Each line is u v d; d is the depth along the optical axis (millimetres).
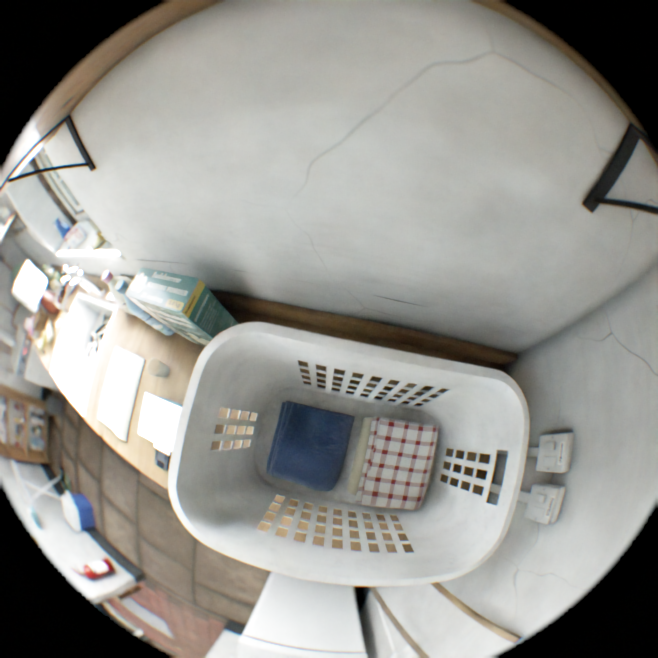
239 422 420
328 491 456
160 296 335
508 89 71
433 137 155
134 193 261
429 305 438
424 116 137
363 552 254
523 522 257
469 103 106
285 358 402
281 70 109
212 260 452
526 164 132
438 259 313
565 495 189
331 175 231
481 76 73
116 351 572
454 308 423
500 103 90
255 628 264
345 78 115
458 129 136
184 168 226
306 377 574
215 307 420
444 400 435
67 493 599
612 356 193
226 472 364
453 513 325
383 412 537
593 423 202
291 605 512
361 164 209
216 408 344
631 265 121
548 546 139
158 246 428
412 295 420
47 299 526
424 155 178
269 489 433
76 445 1032
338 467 449
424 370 325
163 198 280
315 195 263
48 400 982
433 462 482
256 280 502
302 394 553
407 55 80
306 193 262
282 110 154
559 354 360
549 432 325
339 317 565
